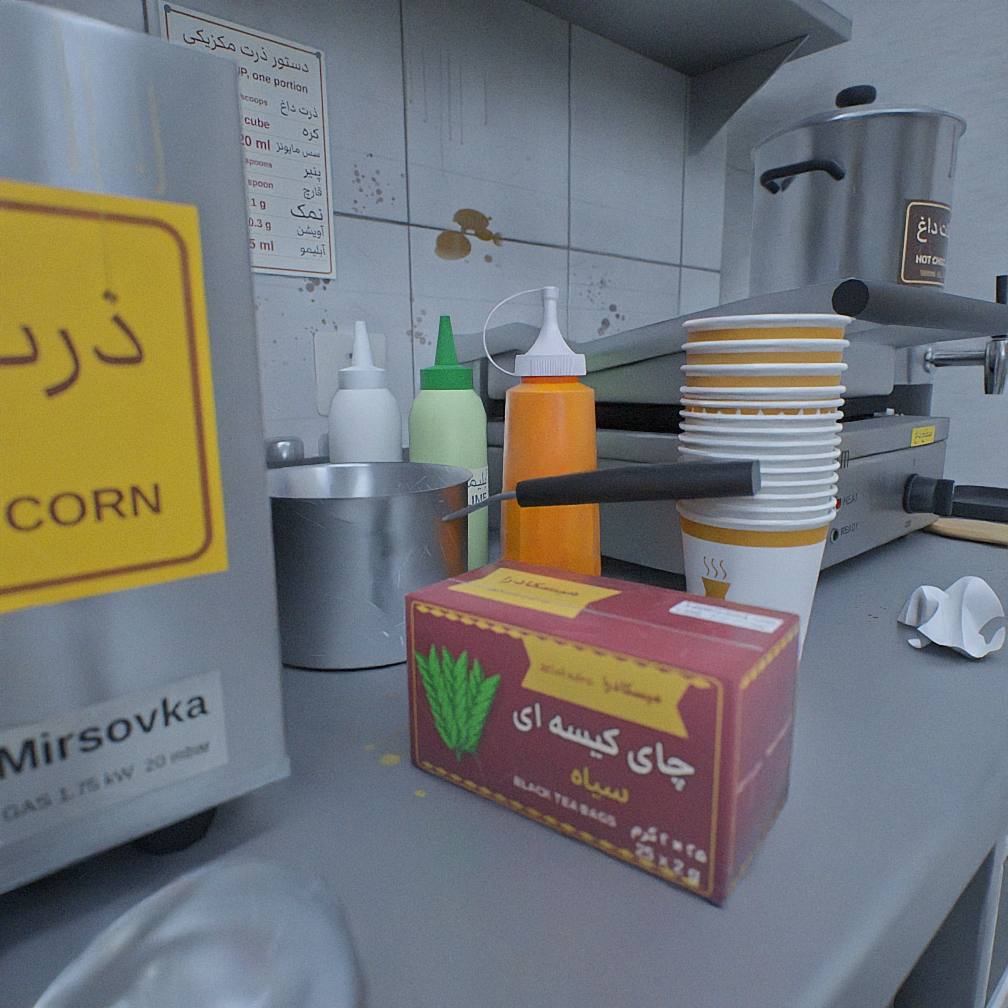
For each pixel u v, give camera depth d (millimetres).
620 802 215
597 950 187
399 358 780
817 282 754
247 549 209
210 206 190
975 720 305
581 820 226
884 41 946
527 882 212
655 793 208
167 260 184
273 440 625
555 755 228
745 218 1125
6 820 177
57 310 170
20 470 169
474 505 360
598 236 964
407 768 273
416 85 749
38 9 160
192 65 182
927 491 551
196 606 202
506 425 415
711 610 239
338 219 711
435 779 266
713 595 334
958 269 917
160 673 198
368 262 739
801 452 308
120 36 171
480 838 232
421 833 235
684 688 197
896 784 259
